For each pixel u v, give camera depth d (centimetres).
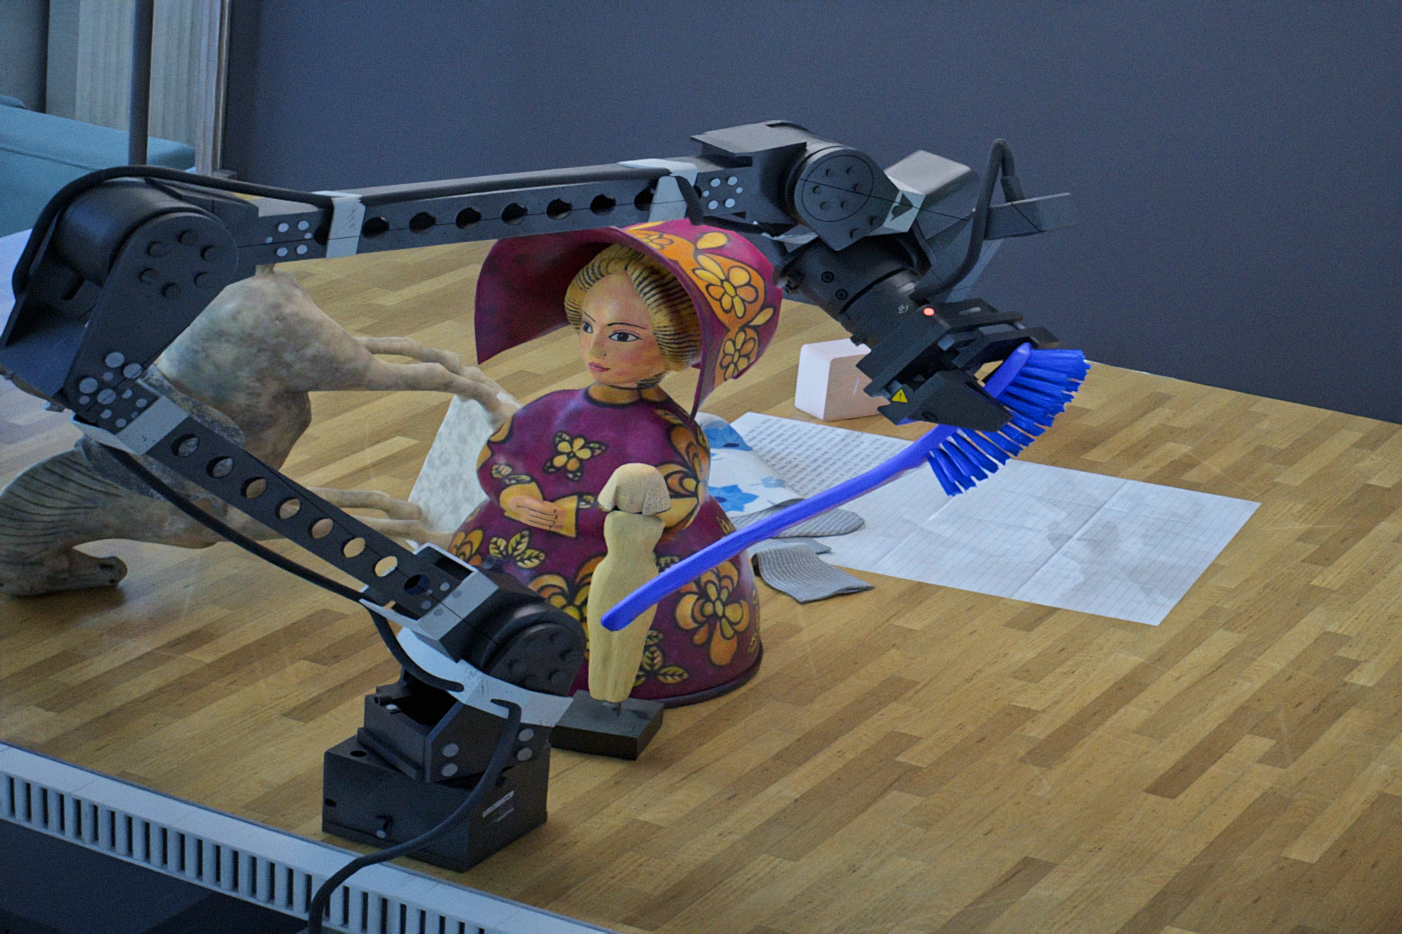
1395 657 220.9
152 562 217.9
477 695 174.5
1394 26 263.2
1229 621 225.2
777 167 177.3
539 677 177.1
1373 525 247.5
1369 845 190.4
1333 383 274.7
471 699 174.4
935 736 201.5
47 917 258.6
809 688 207.3
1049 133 278.9
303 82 310.3
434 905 172.9
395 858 177.6
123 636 204.7
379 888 174.2
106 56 552.6
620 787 189.9
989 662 214.3
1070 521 242.9
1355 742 205.8
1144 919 178.4
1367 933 178.7
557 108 299.0
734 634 204.7
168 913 261.9
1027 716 205.8
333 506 167.0
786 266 183.8
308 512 166.1
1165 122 274.1
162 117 571.0
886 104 284.6
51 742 187.7
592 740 193.8
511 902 174.1
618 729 194.1
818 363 260.1
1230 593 230.7
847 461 252.1
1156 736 204.3
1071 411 269.4
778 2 286.1
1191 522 244.8
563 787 189.1
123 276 151.3
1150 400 274.2
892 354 180.2
